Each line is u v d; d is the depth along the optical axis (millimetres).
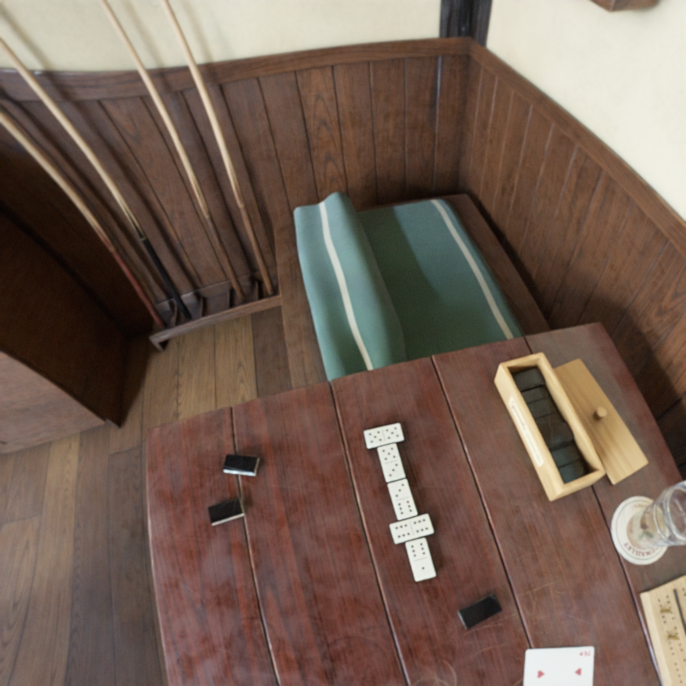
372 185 1297
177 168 994
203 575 464
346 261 959
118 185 967
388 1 784
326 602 458
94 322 1254
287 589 463
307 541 489
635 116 515
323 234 1023
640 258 637
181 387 1422
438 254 1074
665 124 472
